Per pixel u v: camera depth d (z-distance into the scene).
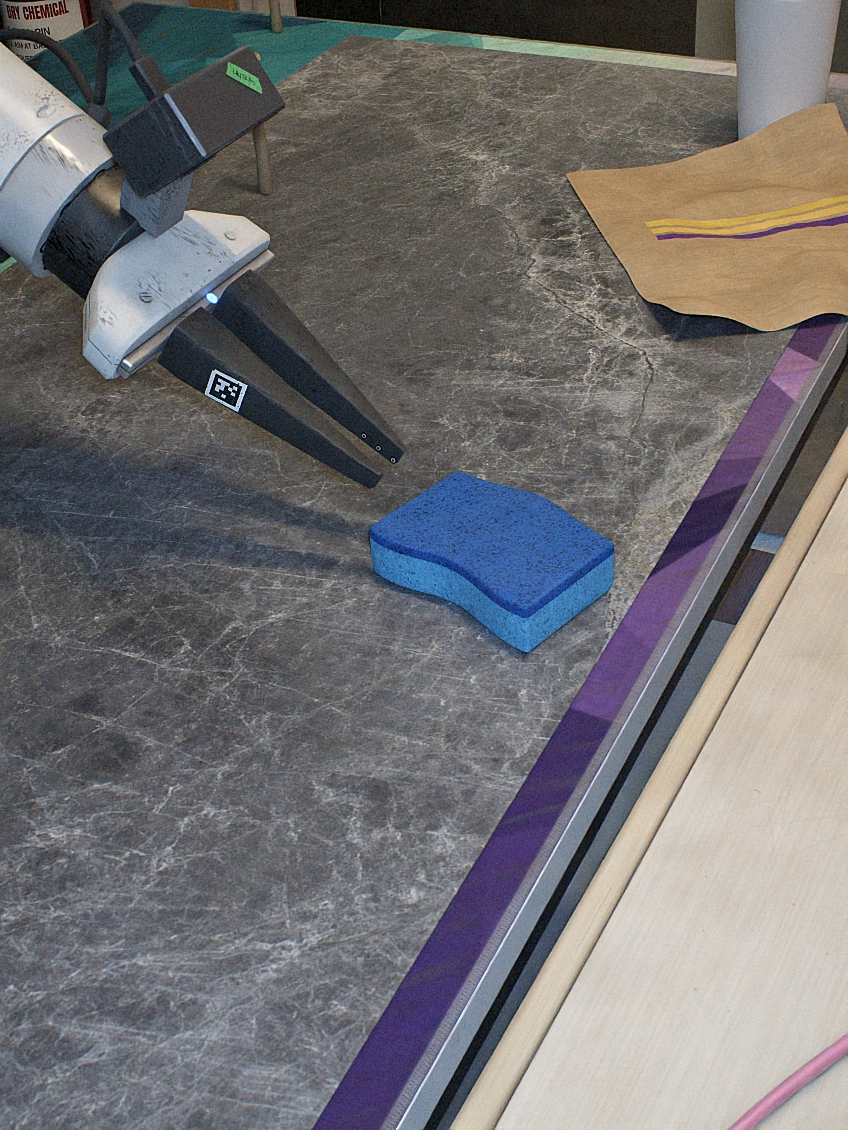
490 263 1.030
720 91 1.254
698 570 0.758
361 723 0.684
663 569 0.760
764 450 0.838
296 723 0.686
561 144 1.184
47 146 0.717
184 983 0.577
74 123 0.728
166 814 0.646
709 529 0.784
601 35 2.214
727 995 0.460
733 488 0.811
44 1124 0.531
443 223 1.084
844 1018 0.451
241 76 0.685
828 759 0.535
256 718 0.690
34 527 0.818
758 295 0.971
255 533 0.802
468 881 0.610
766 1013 0.454
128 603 0.761
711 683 0.569
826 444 2.321
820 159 1.109
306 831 0.634
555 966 0.472
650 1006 0.459
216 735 0.683
